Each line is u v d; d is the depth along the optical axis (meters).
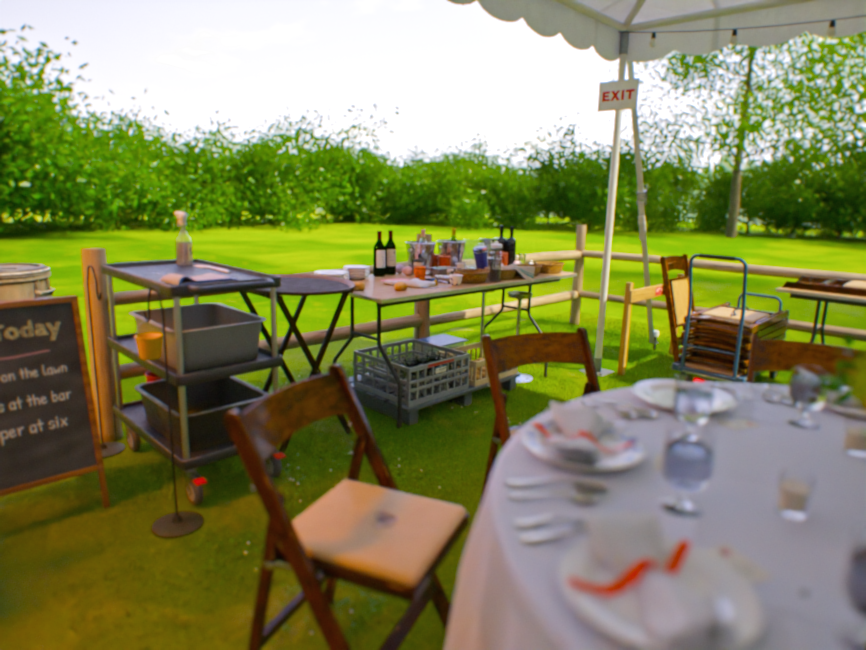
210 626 1.735
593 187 23.881
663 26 3.850
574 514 0.975
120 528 2.221
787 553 0.877
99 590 1.871
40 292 3.768
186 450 2.331
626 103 4.024
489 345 2.098
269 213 21.293
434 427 3.305
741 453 1.232
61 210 15.140
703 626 0.655
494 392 2.075
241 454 1.319
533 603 0.762
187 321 2.821
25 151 12.983
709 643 0.654
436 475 2.736
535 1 3.327
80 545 2.104
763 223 26.677
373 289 3.236
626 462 1.126
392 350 3.809
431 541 1.402
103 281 2.850
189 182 19.620
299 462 2.825
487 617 0.928
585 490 1.039
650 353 5.026
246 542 2.163
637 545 0.814
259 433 1.378
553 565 0.836
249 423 1.359
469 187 24.262
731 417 1.441
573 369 4.518
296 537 1.312
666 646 0.633
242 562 2.045
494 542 0.922
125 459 2.792
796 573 0.829
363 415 1.699
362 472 2.743
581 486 1.065
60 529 2.198
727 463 1.183
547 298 5.678
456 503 2.490
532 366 4.541
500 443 2.099
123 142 15.627
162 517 2.288
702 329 4.144
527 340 2.217
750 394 1.620
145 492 2.494
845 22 3.162
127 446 2.934
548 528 0.931
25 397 2.181
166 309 2.747
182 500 2.441
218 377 2.361
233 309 2.758
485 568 0.960
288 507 2.375
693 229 28.510
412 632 1.740
